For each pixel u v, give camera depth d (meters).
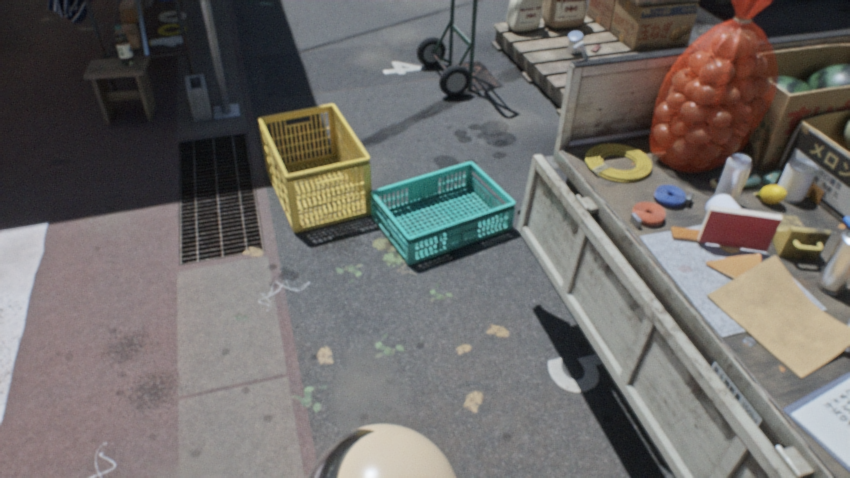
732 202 1.764
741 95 1.873
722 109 1.820
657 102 2.136
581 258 1.943
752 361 1.443
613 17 4.123
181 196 3.012
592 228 1.851
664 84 1.926
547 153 3.321
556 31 4.203
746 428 1.343
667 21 3.912
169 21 4.038
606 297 1.833
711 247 1.740
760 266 1.601
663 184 1.974
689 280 1.639
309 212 2.890
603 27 4.256
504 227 2.806
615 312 1.796
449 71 3.667
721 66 1.808
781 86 2.009
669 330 1.552
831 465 1.245
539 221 2.187
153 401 2.119
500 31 4.196
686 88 1.881
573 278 1.992
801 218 1.852
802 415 1.327
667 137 1.992
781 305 1.557
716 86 1.829
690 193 1.890
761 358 1.450
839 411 1.336
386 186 2.822
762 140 2.001
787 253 1.710
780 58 2.125
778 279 1.589
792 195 1.891
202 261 2.657
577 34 3.880
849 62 2.225
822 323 1.523
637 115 2.146
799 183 1.862
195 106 3.466
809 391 1.381
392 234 2.728
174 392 2.148
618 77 2.026
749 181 1.948
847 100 1.952
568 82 1.983
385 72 4.020
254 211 2.938
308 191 3.019
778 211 1.877
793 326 1.519
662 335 1.579
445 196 2.998
